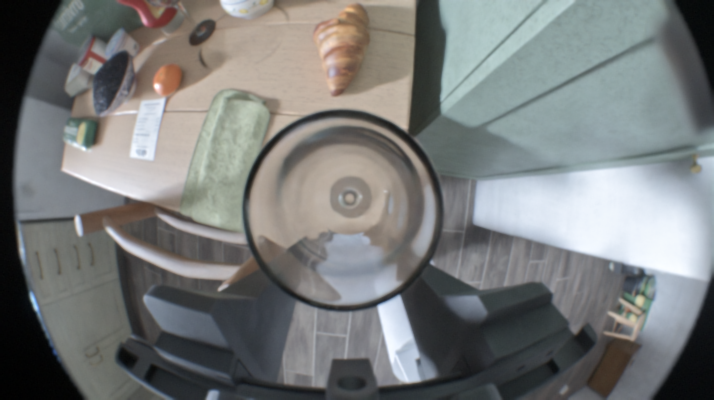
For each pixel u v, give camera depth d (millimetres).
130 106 244
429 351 71
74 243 430
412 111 481
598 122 192
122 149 240
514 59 142
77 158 220
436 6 331
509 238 1077
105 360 373
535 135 313
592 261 1139
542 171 540
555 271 1100
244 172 255
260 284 70
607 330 1166
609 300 1164
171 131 252
